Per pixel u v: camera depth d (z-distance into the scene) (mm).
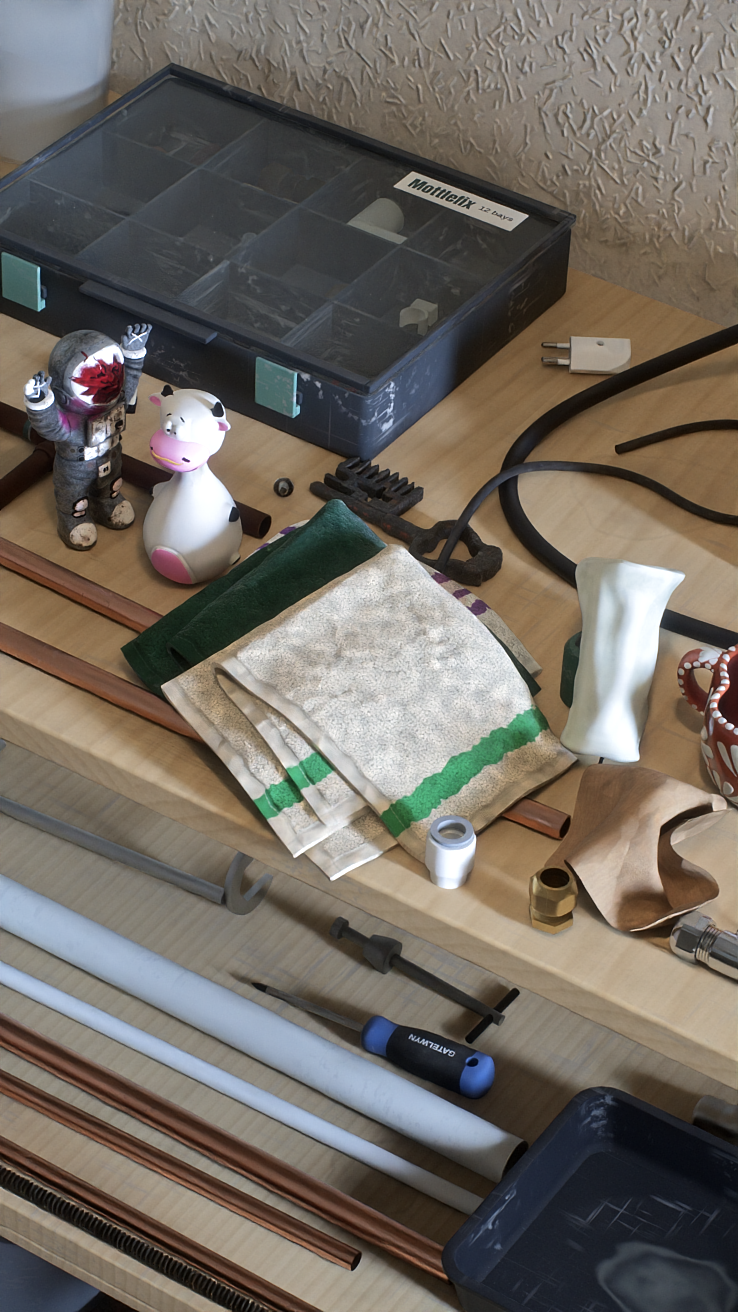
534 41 2476
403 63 2551
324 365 2300
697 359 2364
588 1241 2579
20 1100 2658
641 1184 2624
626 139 2475
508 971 1990
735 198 2449
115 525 2255
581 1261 2564
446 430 2359
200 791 2071
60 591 2201
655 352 2441
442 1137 2620
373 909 2027
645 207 2496
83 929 2760
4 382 2380
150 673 2126
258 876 2867
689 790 2017
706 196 2462
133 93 2553
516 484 2301
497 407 2382
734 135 2423
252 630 2113
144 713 2112
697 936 1962
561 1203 2606
